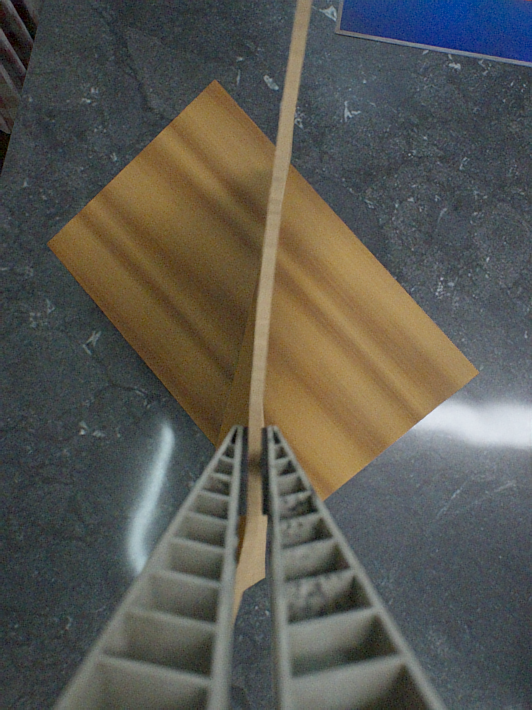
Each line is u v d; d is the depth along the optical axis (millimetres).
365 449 351
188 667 84
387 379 349
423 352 345
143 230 373
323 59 521
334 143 507
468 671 435
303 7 137
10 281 468
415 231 497
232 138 363
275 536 106
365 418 351
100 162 491
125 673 74
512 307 489
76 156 491
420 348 346
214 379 366
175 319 370
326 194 498
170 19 520
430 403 345
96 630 425
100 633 425
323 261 355
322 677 73
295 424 358
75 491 442
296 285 357
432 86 523
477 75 527
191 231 368
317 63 520
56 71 504
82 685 71
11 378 455
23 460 444
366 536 448
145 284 373
